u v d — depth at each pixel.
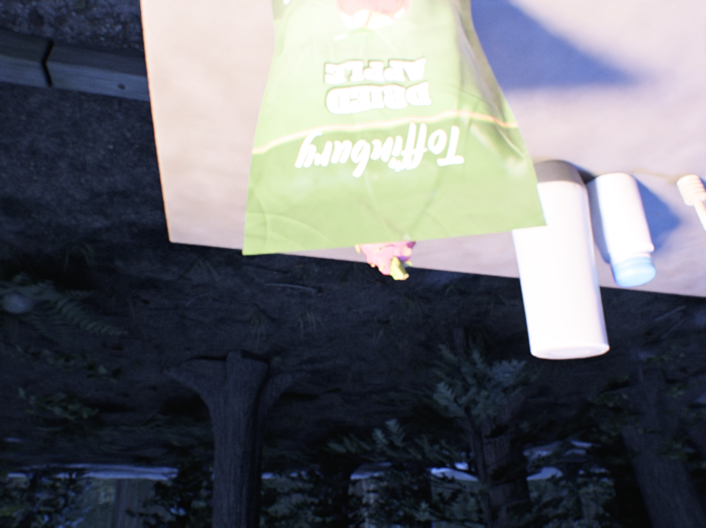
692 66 0.349
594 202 0.472
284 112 0.229
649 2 0.301
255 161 0.228
